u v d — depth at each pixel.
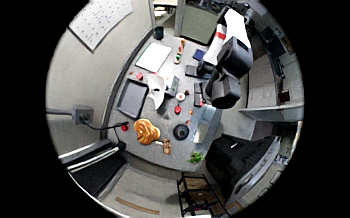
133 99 0.444
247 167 0.292
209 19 0.799
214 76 0.197
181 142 0.437
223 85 0.152
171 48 0.505
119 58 0.359
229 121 1.352
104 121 0.370
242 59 0.115
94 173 0.349
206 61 0.330
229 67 0.160
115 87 0.408
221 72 0.172
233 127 1.344
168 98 0.462
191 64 0.498
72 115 0.126
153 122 0.441
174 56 0.498
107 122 0.403
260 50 1.035
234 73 0.154
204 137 0.446
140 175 0.988
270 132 1.432
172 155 0.423
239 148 0.693
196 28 1.105
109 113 0.411
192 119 0.457
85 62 0.155
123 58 0.393
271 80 0.700
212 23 0.855
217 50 0.279
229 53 0.121
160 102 0.395
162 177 1.130
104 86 0.328
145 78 0.467
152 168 1.149
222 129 1.325
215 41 0.256
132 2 0.146
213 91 0.172
